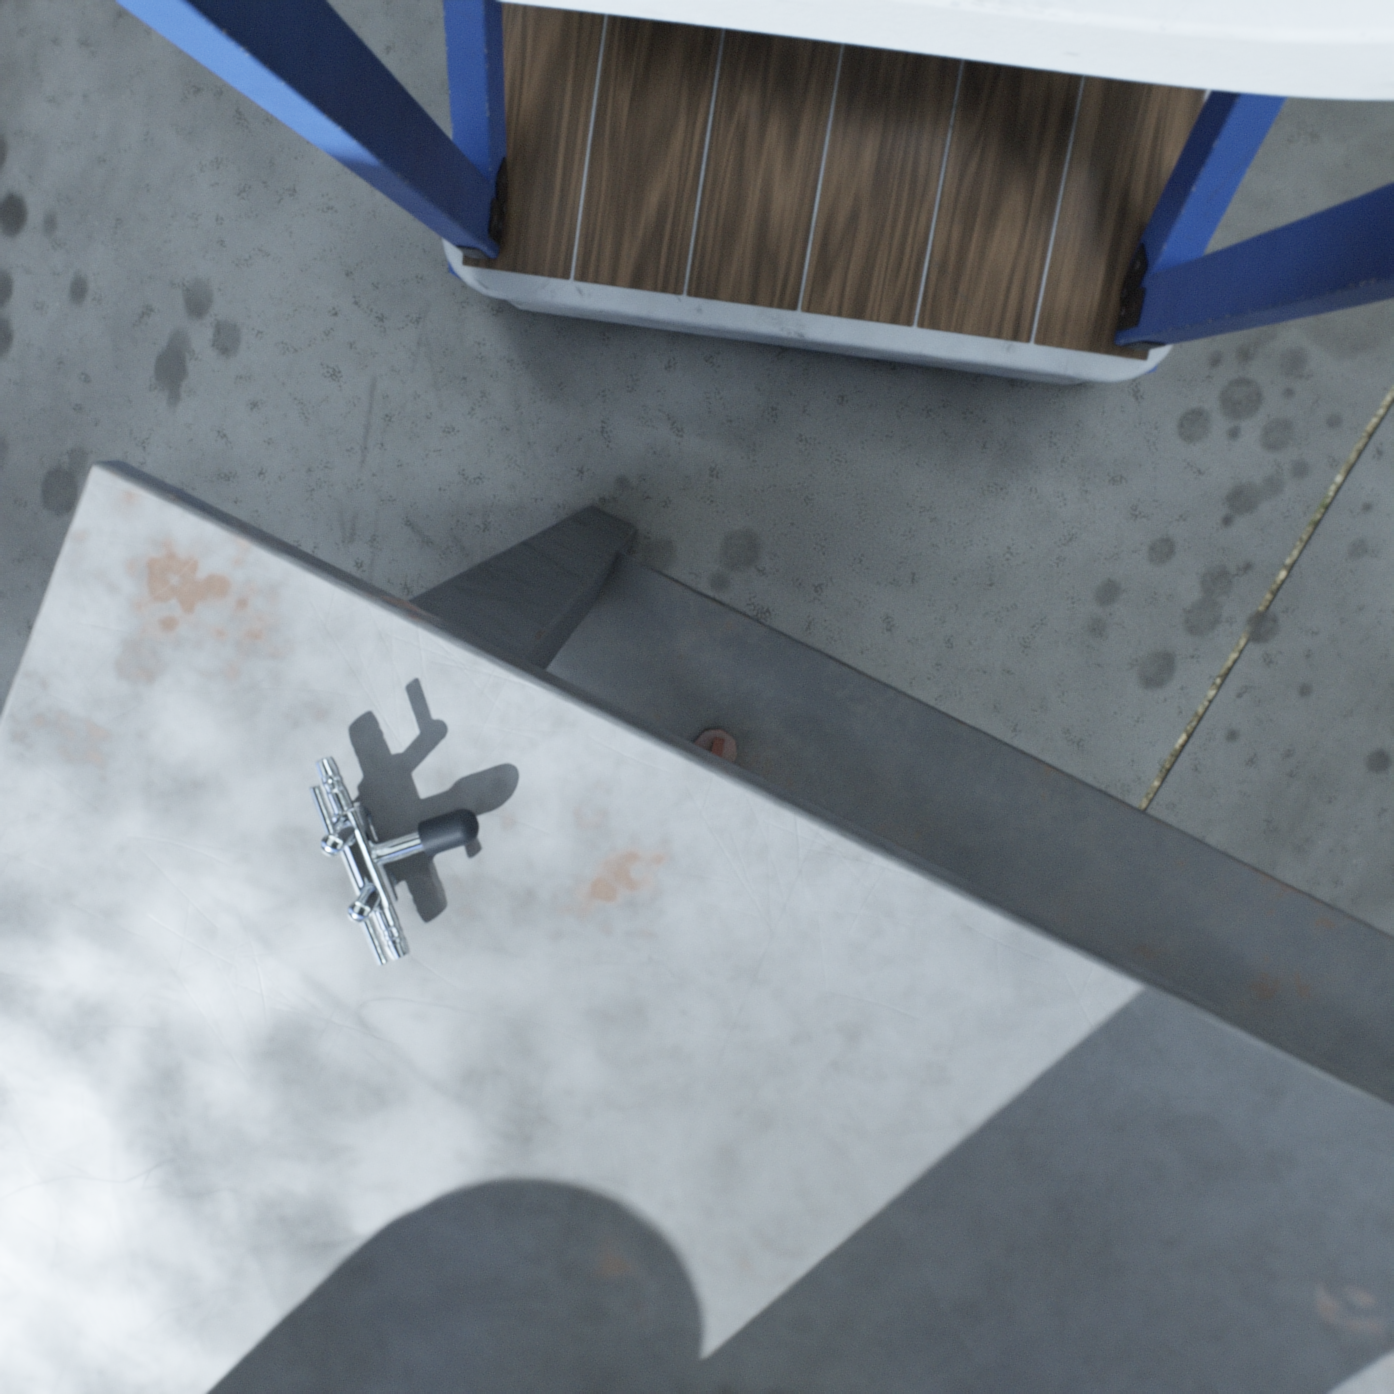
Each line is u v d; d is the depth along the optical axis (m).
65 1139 0.283
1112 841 0.872
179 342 1.087
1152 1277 0.261
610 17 0.853
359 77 0.530
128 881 0.268
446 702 0.252
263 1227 0.282
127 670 0.258
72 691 0.260
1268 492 1.015
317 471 1.097
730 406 1.048
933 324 0.871
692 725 0.888
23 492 1.130
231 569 0.251
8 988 0.277
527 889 0.258
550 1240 0.275
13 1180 0.287
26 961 0.275
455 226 0.759
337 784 0.250
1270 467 1.011
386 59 1.021
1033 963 0.250
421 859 0.260
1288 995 0.881
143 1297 0.289
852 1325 0.271
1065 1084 0.254
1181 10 0.217
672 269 0.882
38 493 1.129
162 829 0.265
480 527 1.091
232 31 0.398
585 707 0.250
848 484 1.050
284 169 1.048
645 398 1.054
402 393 1.075
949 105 0.841
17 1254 0.291
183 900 0.267
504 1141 0.271
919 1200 0.263
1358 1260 0.255
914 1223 0.264
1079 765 1.077
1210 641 1.044
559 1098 0.267
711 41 0.849
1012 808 0.875
